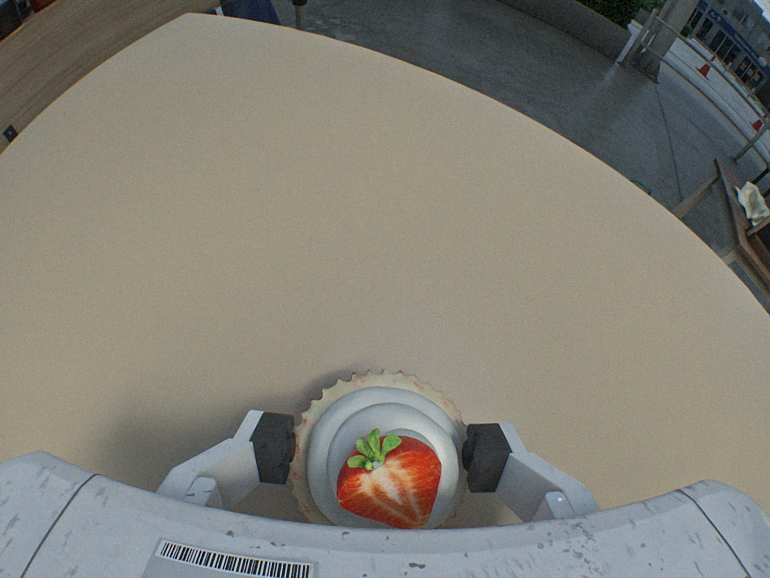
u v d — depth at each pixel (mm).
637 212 233
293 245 183
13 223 168
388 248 188
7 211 172
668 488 144
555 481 72
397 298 176
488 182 219
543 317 181
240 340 159
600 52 2614
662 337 187
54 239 168
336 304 172
